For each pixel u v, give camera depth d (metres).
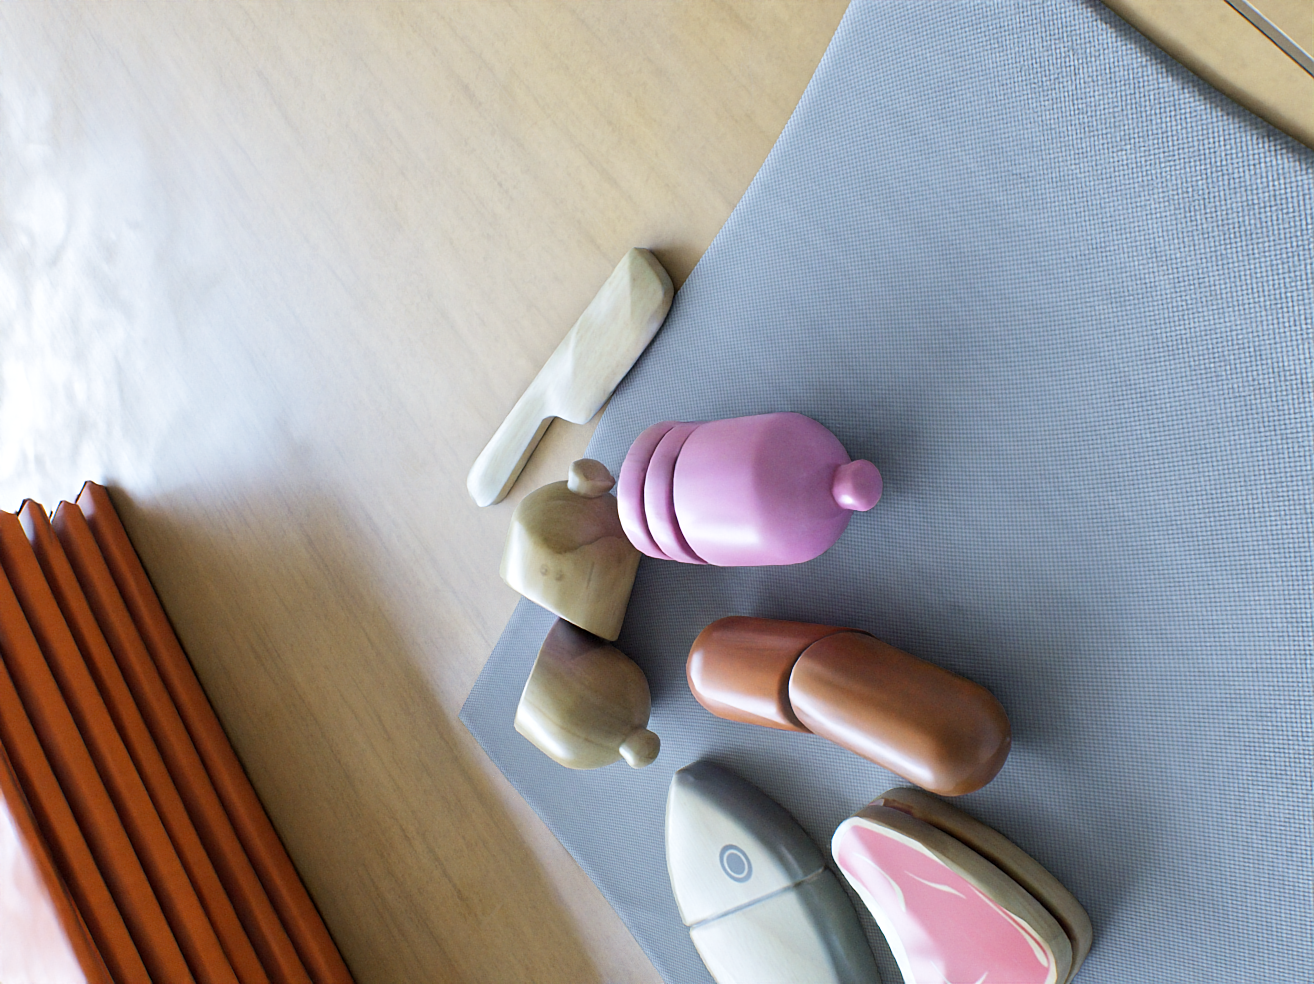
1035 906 0.291
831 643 0.311
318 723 0.522
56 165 0.601
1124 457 0.276
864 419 0.320
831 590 0.335
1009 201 0.284
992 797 0.313
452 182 0.410
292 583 0.517
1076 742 0.295
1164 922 0.287
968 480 0.303
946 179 0.293
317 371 0.480
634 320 0.358
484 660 0.441
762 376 0.339
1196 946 0.283
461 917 0.477
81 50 0.566
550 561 0.352
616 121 0.359
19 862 0.503
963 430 0.302
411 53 0.413
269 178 0.480
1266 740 0.265
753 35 0.323
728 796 0.358
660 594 0.377
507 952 0.461
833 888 0.345
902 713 0.293
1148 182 0.261
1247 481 0.259
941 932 0.304
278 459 0.509
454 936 0.483
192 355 0.541
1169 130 0.257
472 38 0.393
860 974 0.338
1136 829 0.288
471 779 0.458
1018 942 0.289
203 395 0.541
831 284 0.319
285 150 0.470
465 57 0.396
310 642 0.516
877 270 0.310
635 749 0.360
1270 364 0.252
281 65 0.463
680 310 0.353
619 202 0.363
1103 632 0.286
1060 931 0.289
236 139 0.491
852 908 0.346
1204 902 0.280
